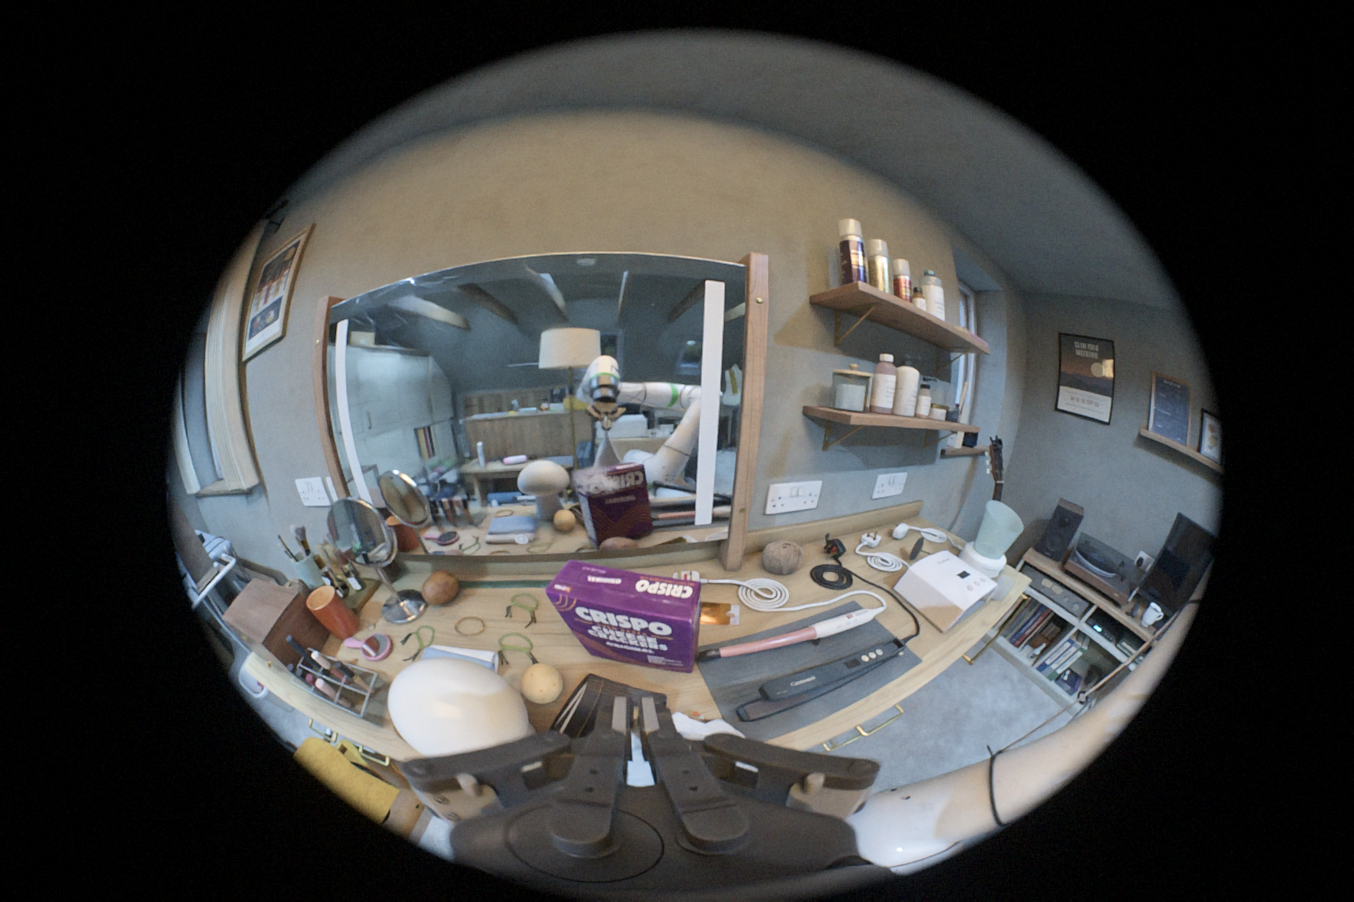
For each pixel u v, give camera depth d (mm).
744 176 342
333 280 176
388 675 194
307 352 218
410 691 105
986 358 898
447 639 324
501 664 308
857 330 556
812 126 215
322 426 256
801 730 233
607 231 357
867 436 677
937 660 302
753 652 388
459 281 278
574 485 461
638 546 539
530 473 433
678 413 463
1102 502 502
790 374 558
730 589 555
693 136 259
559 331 364
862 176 362
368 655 202
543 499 455
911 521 833
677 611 261
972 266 598
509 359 358
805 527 704
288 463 267
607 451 455
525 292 323
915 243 488
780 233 425
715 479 527
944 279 558
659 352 417
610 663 357
